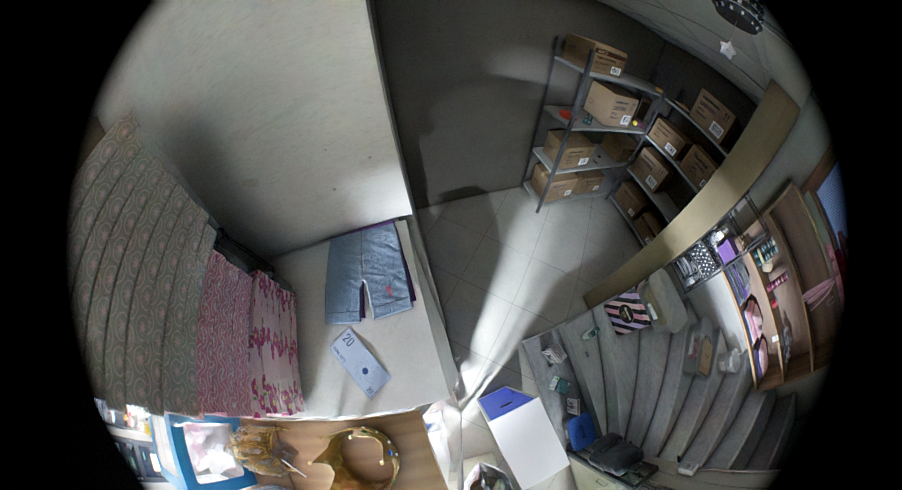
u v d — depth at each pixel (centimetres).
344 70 23.2
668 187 204.6
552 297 216.6
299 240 49.5
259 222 39.2
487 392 172.8
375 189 45.5
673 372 95.9
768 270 36.4
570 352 167.9
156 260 8.5
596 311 167.8
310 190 39.1
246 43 11.8
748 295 51.4
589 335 151.8
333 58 20.9
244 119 21.0
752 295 52.5
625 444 77.5
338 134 31.9
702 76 87.8
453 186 261.8
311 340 39.7
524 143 231.4
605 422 122.4
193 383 9.7
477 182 267.5
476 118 190.1
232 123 20.1
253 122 22.4
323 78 22.9
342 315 42.3
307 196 40.0
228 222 34.4
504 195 287.3
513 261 238.5
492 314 210.0
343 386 35.4
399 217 55.7
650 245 118.1
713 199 62.5
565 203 281.4
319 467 29.2
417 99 158.5
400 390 35.7
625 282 149.6
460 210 274.7
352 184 42.2
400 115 166.6
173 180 11.2
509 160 249.2
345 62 22.2
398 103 156.4
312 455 30.6
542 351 173.7
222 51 10.1
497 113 190.1
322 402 33.1
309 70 20.8
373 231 53.0
